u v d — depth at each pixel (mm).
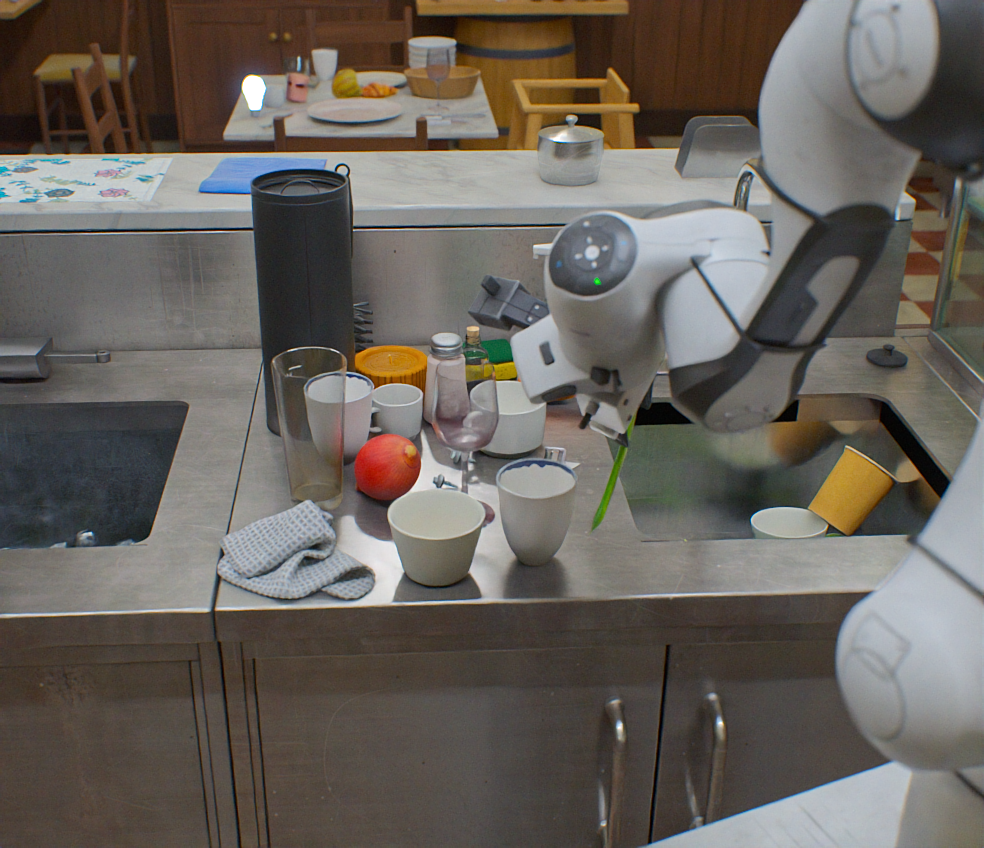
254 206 1415
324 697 1294
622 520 1360
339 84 3743
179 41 5641
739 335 906
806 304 862
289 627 1225
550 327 1104
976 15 578
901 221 1742
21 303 1713
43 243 1677
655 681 1311
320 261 1422
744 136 1784
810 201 807
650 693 1318
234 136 3456
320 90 3931
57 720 1286
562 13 5367
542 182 1785
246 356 1737
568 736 1337
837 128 771
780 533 1653
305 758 1328
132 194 1717
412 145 3064
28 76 6083
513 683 1301
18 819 1342
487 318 1166
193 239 1687
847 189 798
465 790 1362
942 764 658
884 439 1649
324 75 4029
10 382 1658
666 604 1240
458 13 5341
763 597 1244
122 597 1227
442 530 1290
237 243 1694
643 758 1357
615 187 1765
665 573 1270
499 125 5700
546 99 5668
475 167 1851
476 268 1730
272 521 1282
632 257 950
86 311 1723
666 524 1719
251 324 1747
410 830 1383
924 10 590
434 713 1312
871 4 618
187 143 5845
